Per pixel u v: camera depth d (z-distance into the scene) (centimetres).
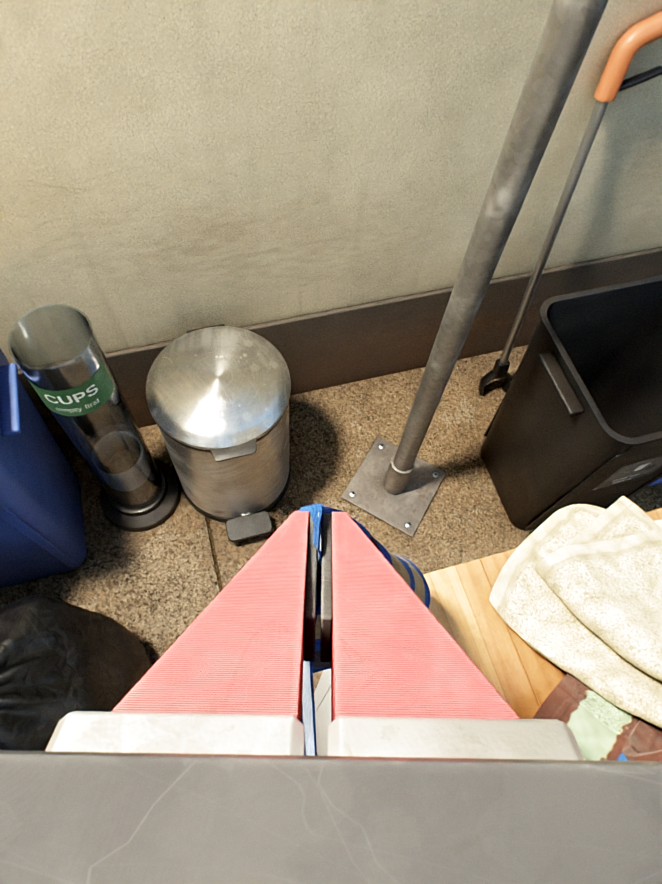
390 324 130.2
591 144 96.4
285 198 94.5
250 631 9.3
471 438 141.5
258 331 119.6
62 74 70.0
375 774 5.1
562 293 138.5
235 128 81.8
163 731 7.2
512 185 61.5
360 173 94.3
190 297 107.7
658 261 138.0
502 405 121.7
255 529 123.8
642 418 121.5
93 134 77.1
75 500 123.0
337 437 139.8
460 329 82.1
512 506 128.4
